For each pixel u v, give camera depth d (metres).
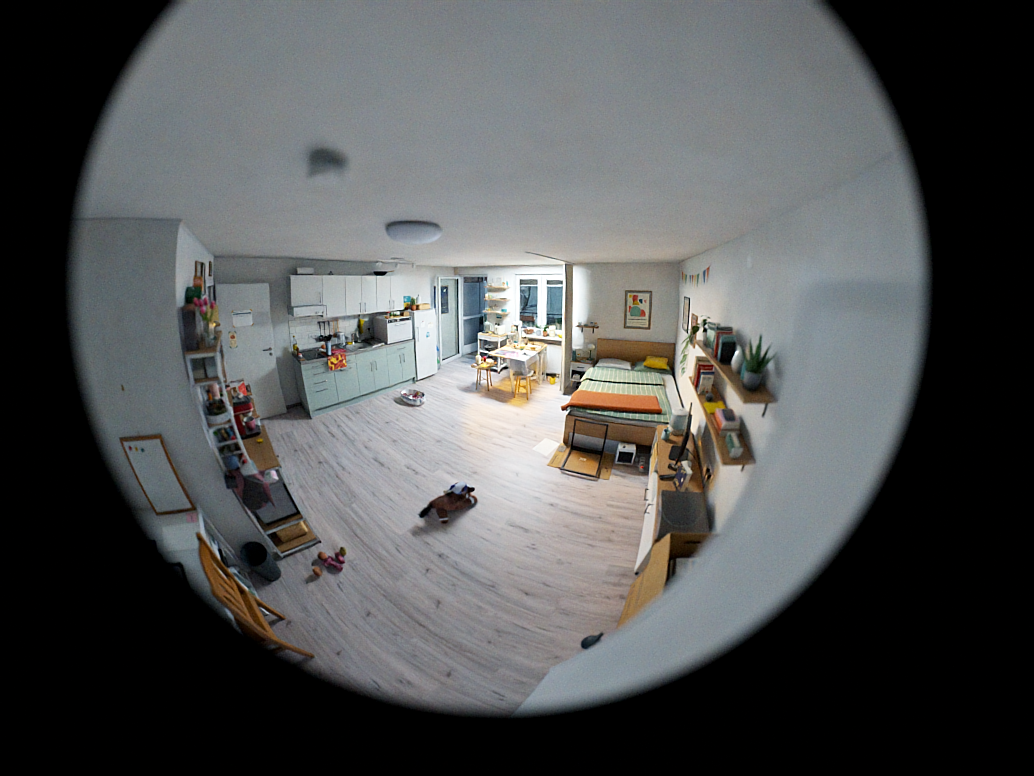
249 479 0.668
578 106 0.359
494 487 1.920
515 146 0.522
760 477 0.105
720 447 0.807
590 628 0.415
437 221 1.277
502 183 0.759
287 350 2.846
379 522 1.311
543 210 1.070
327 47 0.182
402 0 0.144
